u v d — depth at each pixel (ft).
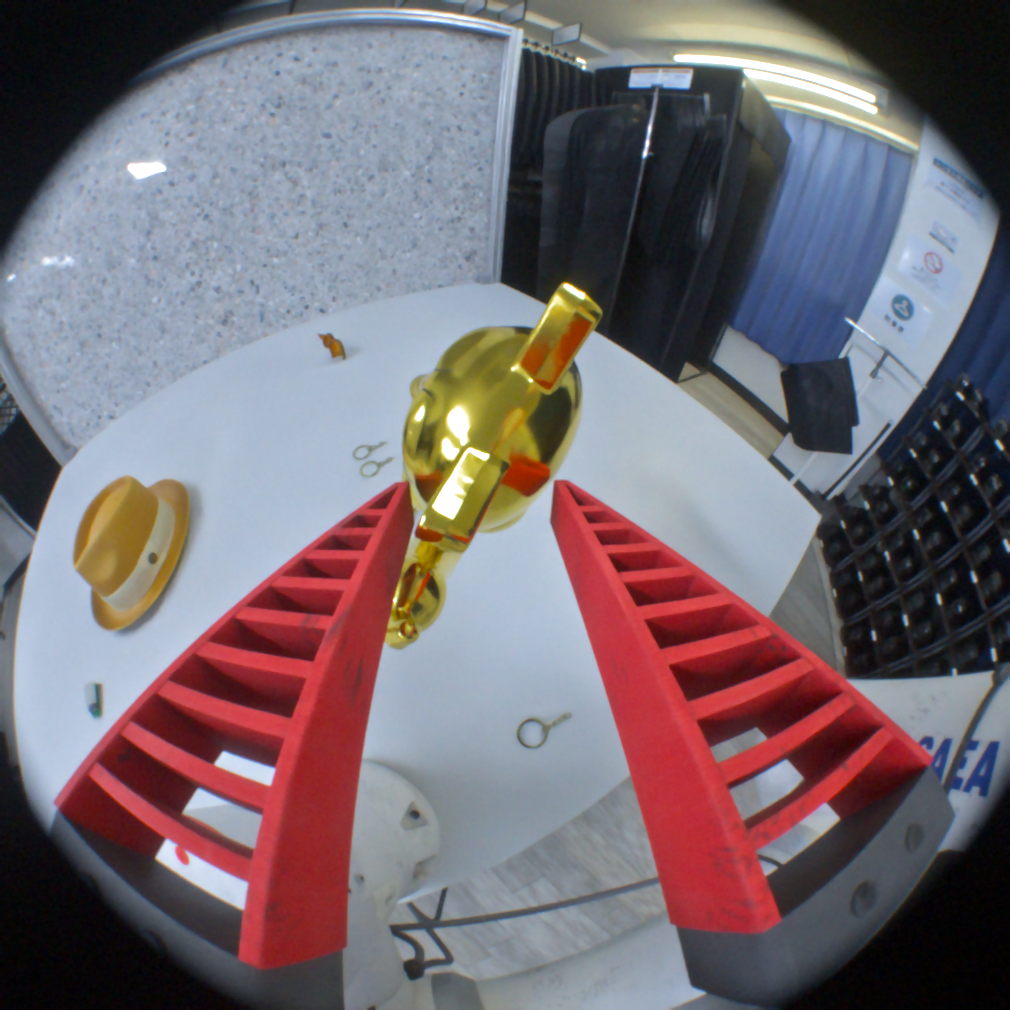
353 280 2.557
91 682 0.478
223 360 2.148
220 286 1.745
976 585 0.962
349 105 1.104
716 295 5.944
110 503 0.749
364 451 1.493
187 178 0.788
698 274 4.216
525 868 1.759
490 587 1.136
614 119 2.090
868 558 3.026
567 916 1.378
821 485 4.370
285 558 1.112
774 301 4.905
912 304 1.627
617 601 0.164
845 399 2.972
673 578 0.181
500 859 0.580
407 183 2.034
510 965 0.930
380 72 0.920
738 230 4.515
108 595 0.685
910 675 1.764
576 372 0.293
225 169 0.973
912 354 1.997
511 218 4.470
